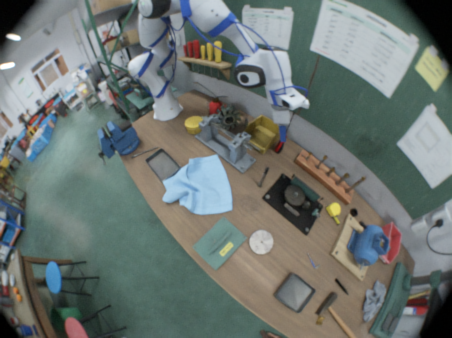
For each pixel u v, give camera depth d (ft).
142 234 3.998
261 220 1.584
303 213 1.567
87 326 1.996
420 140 0.526
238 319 2.765
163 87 1.995
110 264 3.411
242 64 1.131
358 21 0.401
